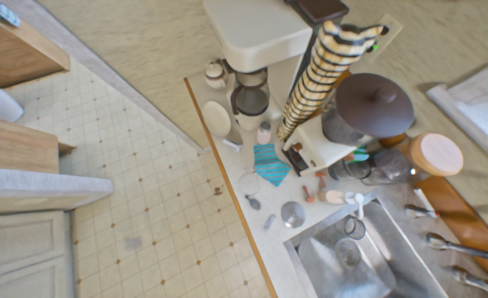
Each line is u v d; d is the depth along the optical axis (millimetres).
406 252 468
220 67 570
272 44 259
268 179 501
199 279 1137
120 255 1182
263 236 449
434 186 449
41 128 1547
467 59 312
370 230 580
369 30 199
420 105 415
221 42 279
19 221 947
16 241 902
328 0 276
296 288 408
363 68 515
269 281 412
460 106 333
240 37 256
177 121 893
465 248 376
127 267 1156
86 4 362
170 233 1239
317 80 266
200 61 622
